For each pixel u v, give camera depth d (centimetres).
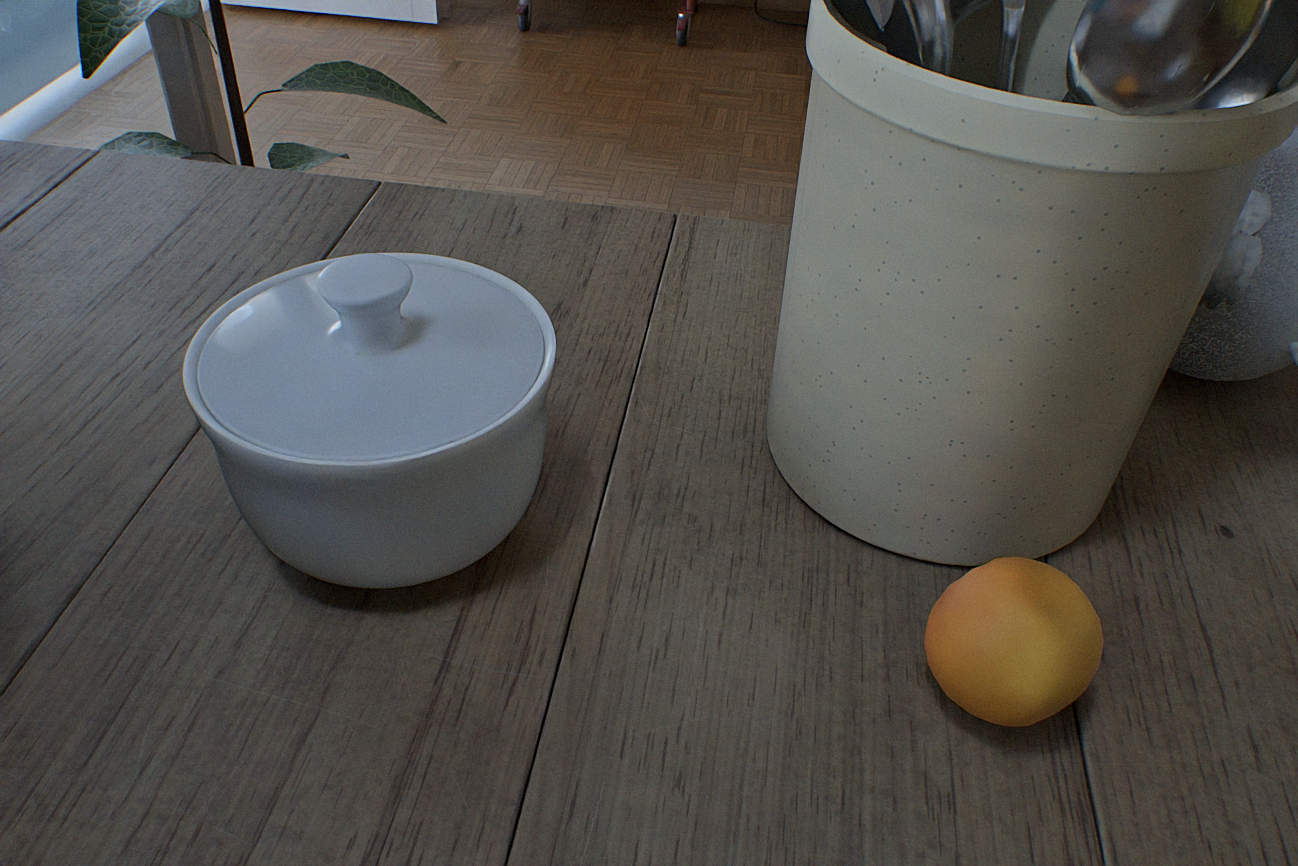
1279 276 35.7
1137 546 34.0
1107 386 28.5
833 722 28.5
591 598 31.4
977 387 28.3
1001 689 26.2
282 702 28.2
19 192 48.5
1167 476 36.7
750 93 248.9
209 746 27.1
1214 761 28.0
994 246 25.7
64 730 27.3
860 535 33.3
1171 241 25.6
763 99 246.5
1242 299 36.4
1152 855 25.9
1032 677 25.7
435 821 25.8
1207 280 28.4
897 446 30.5
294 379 27.9
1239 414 39.6
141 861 24.7
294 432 26.6
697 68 259.3
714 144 227.0
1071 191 24.3
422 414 27.2
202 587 31.1
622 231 48.1
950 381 28.5
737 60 264.4
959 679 26.8
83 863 24.7
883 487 31.7
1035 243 25.3
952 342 27.7
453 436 26.9
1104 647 30.8
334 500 26.9
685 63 261.5
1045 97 34.1
